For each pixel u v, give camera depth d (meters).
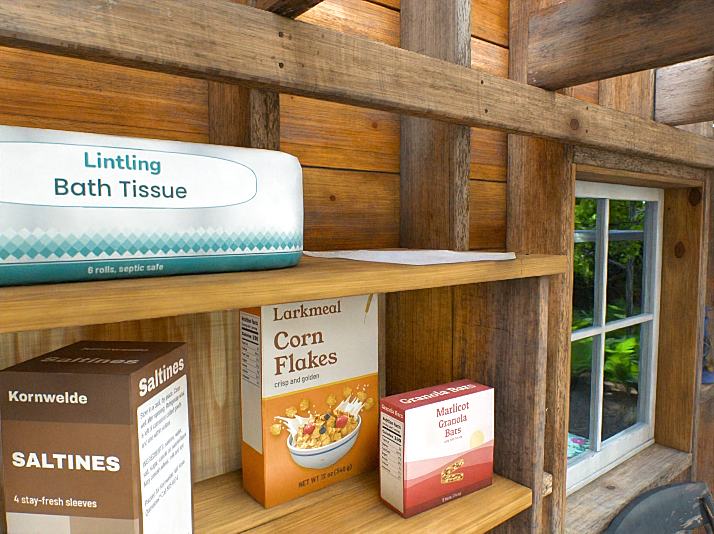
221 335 0.667
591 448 1.604
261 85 0.663
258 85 0.663
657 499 1.497
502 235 1.275
